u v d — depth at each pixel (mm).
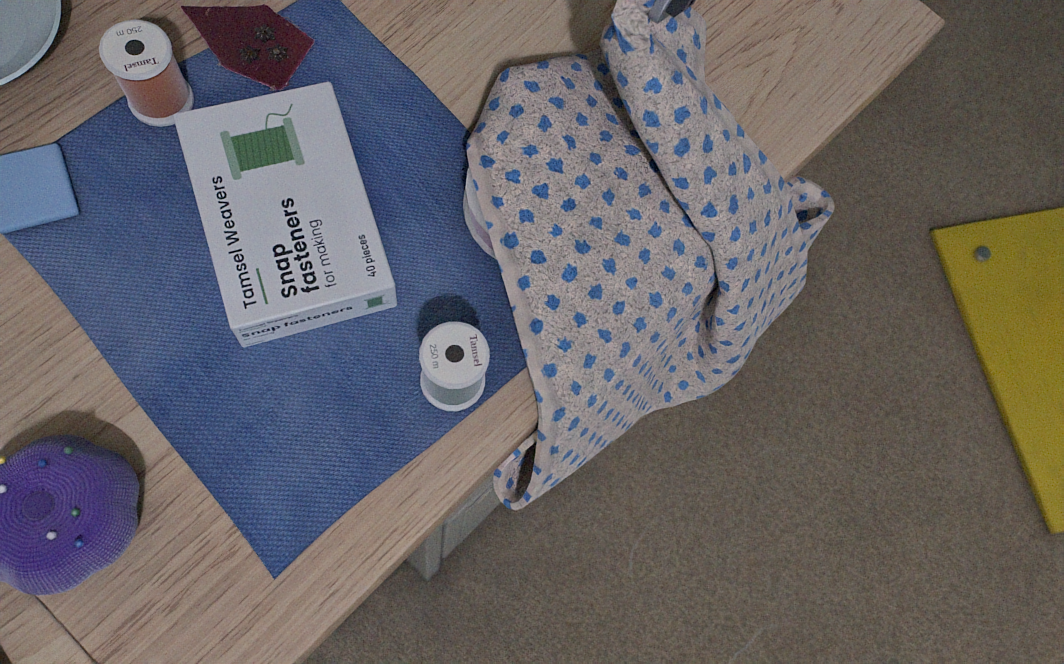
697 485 1263
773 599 1225
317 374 495
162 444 479
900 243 1403
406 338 506
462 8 575
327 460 482
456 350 458
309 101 511
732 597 1221
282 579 463
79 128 528
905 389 1332
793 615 1221
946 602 1244
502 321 514
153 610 454
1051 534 1284
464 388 464
